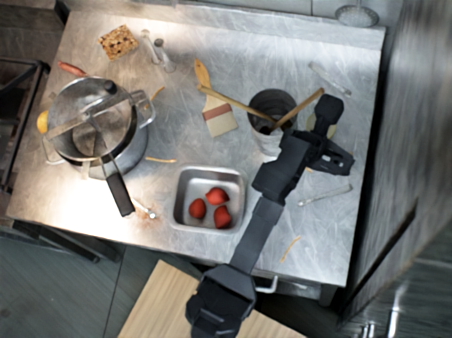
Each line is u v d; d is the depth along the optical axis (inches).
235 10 60.98
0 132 70.34
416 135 27.24
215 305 40.68
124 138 58.94
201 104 62.58
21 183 62.38
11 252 96.42
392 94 47.57
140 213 59.80
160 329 55.16
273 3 59.93
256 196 58.90
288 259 56.67
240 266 41.73
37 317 92.62
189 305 40.18
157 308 55.79
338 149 46.32
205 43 64.70
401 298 33.96
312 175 58.86
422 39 30.85
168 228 58.99
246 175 57.01
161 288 56.32
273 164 42.83
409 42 38.70
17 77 67.33
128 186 60.82
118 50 64.91
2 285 94.89
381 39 59.71
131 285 92.45
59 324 91.87
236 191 59.27
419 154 25.09
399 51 46.90
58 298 93.16
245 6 61.61
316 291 80.36
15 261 95.86
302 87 61.79
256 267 56.81
